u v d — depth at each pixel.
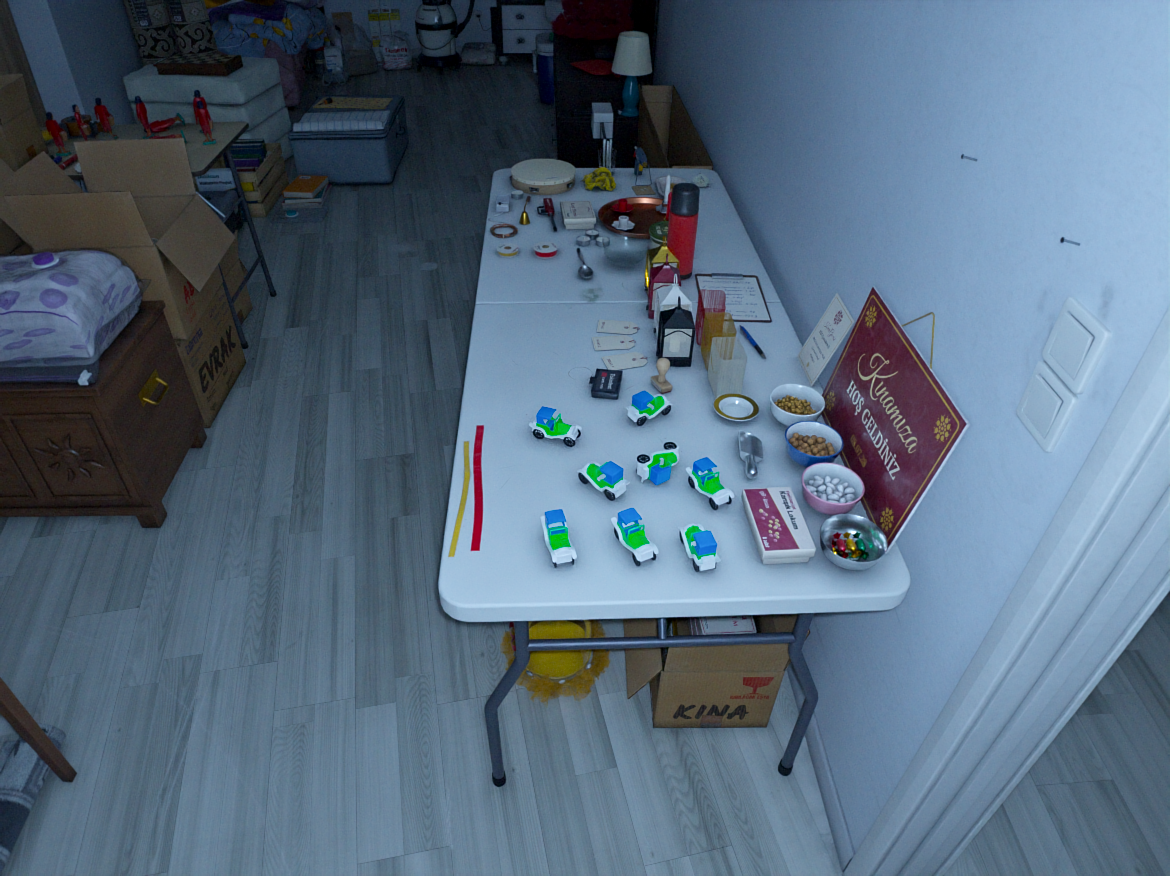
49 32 3.457
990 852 1.571
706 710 1.743
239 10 4.808
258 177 3.872
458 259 3.625
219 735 1.753
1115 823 1.614
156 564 2.148
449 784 1.678
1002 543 1.001
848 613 1.541
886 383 1.282
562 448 1.419
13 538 2.210
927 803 1.215
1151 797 1.658
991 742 1.096
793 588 1.171
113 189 2.476
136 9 4.304
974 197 1.051
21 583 2.081
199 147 2.690
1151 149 0.726
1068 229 0.856
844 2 1.488
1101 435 0.791
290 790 1.658
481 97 5.695
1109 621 0.918
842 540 1.204
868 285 1.419
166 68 4.042
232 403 2.734
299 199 4.051
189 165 2.458
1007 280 0.979
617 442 1.434
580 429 1.425
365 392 2.796
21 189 2.232
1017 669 0.975
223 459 2.500
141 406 2.144
